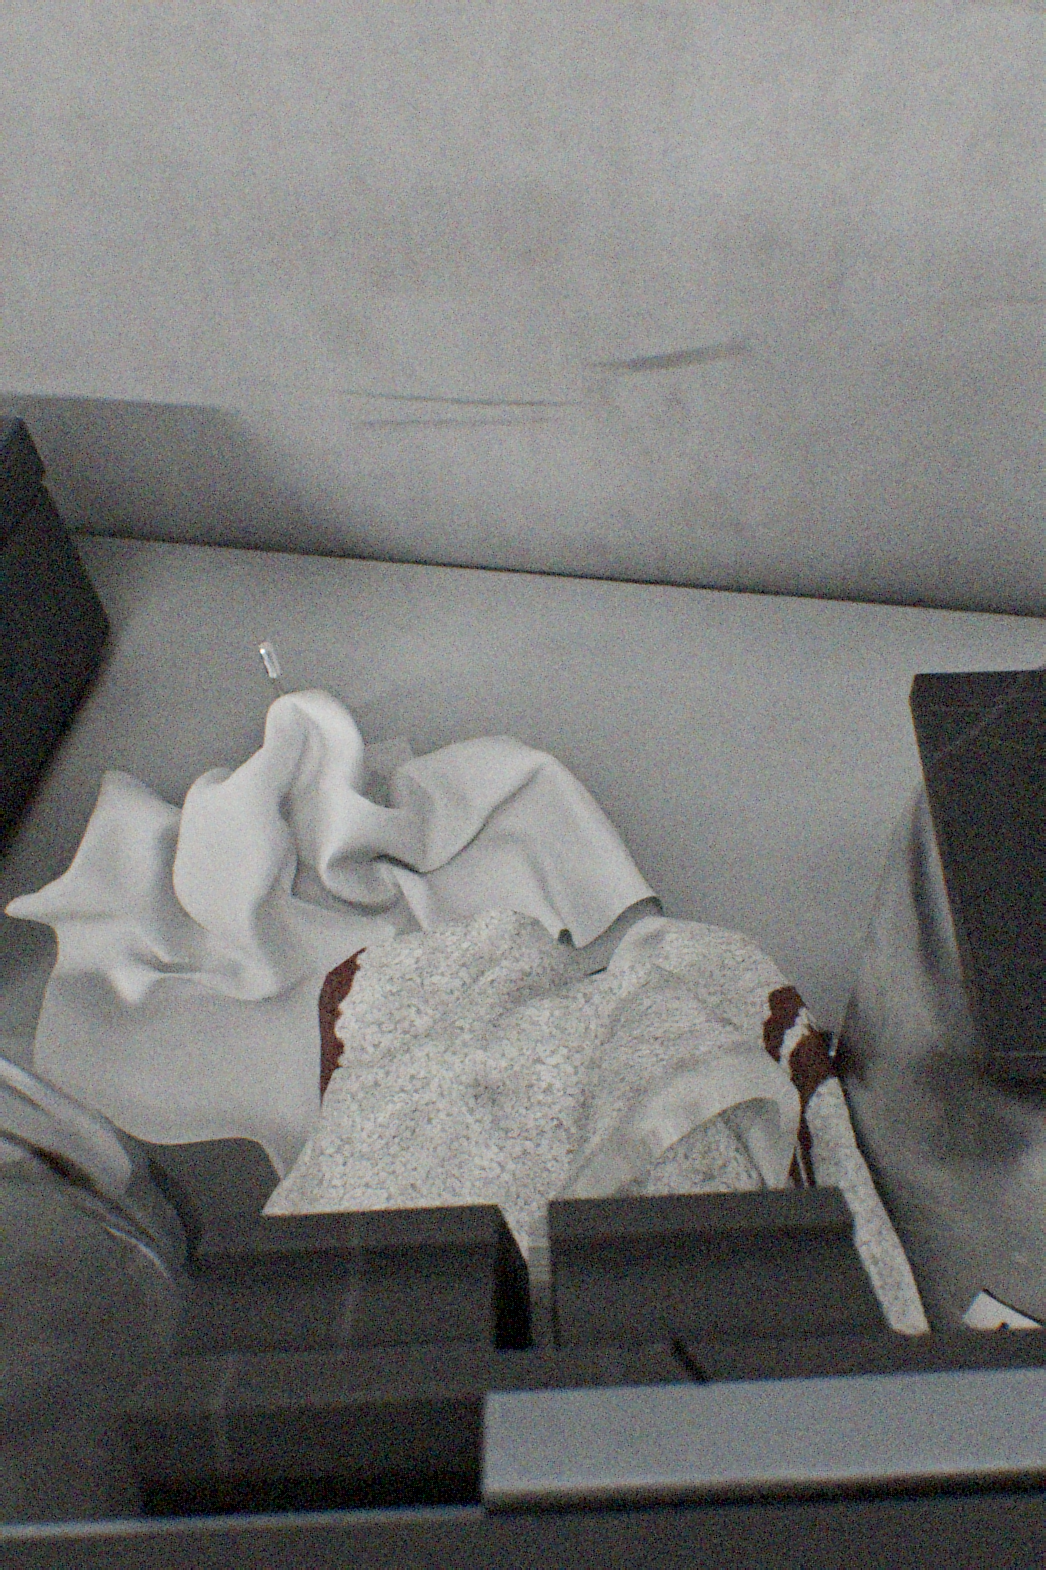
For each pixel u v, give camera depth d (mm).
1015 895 160
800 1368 85
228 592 439
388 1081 249
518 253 345
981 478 368
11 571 360
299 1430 86
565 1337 94
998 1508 73
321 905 340
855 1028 210
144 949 340
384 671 409
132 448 433
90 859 323
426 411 393
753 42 291
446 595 428
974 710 179
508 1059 246
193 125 336
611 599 419
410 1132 243
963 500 376
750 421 370
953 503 377
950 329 335
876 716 379
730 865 353
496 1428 82
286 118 329
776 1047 234
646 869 354
